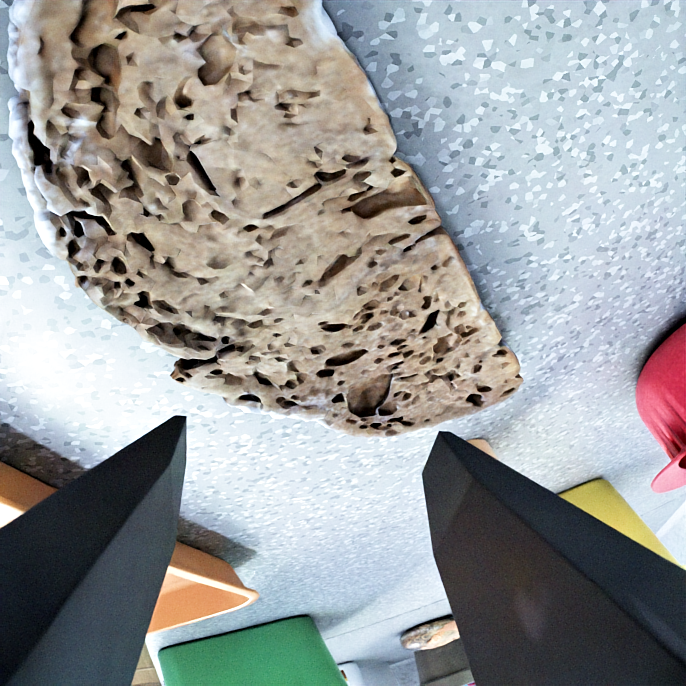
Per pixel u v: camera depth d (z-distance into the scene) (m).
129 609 0.057
